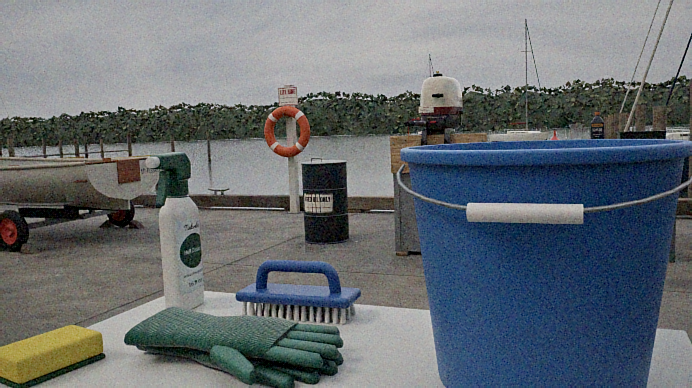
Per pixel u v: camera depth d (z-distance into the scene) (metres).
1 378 0.648
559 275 0.483
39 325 3.063
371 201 6.802
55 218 5.627
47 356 0.653
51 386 0.638
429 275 0.583
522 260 0.489
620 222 0.475
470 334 0.537
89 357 0.700
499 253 0.498
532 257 0.486
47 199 5.350
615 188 0.467
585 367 0.501
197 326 0.703
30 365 0.636
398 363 0.672
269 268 0.860
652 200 0.461
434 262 0.563
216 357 0.632
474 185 0.498
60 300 3.538
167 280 0.891
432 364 0.665
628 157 0.455
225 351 0.636
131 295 3.602
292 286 0.876
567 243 0.476
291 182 7.031
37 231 6.341
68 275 4.197
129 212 6.308
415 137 4.289
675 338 0.710
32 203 5.635
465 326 0.539
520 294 0.497
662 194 0.465
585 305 0.488
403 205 4.439
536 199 0.474
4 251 5.221
